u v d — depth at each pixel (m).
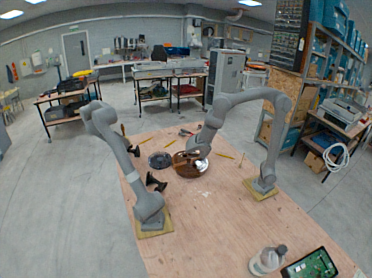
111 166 2.010
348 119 1.388
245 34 6.733
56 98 2.026
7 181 1.503
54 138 2.474
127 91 4.656
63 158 2.058
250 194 0.750
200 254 0.512
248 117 3.399
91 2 3.698
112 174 1.894
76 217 1.342
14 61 3.693
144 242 0.541
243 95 0.543
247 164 0.937
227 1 4.276
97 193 1.631
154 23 5.242
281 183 1.837
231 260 0.488
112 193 1.655
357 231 1.090
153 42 5.647
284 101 0.496
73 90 2.197
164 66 2.845
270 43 7.465
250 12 5.353
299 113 1.906
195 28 5.545
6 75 3.750
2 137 1.946
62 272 0.861
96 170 1.926
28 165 1.839
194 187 0.788
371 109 2.068
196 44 5.642
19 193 1.407
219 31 6.271
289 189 1.748
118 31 4.938
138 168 0.882
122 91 4.665
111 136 0.495
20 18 2.714
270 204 0.694
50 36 3.969
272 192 0.735
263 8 4.321
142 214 0.503
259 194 0.729
